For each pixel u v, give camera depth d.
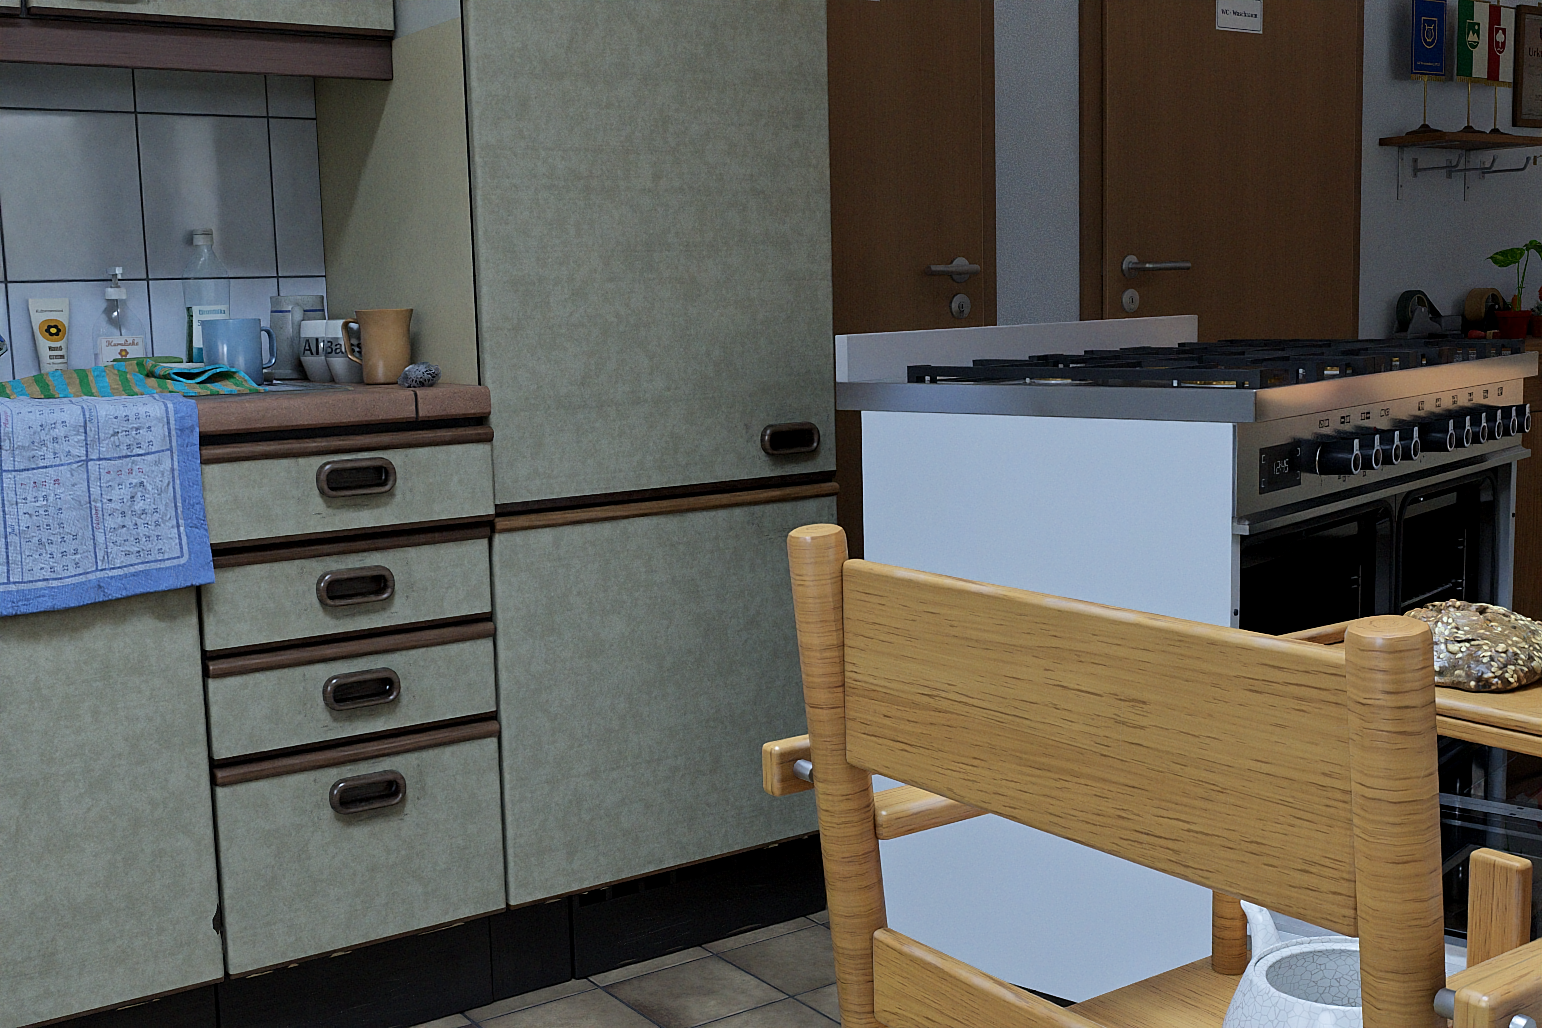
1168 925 2.052
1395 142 4.237
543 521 2.373
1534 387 4.113
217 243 2.651
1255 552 2.088
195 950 2.154
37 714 2.018
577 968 2.549
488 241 2.292
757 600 2.602
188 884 2.141
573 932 2.541
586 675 2.442
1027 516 2.116
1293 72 4.017
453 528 2.301
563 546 2.401
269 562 2.160
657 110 2.421
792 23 2.538
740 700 2.601
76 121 2.516
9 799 2.009
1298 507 2.037
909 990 0.856
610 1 2.362
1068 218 3.692
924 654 0.797
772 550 2.609
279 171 2.695
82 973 2.076
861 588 0.832
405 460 2.227
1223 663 0.649
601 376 2.410
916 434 2.214
